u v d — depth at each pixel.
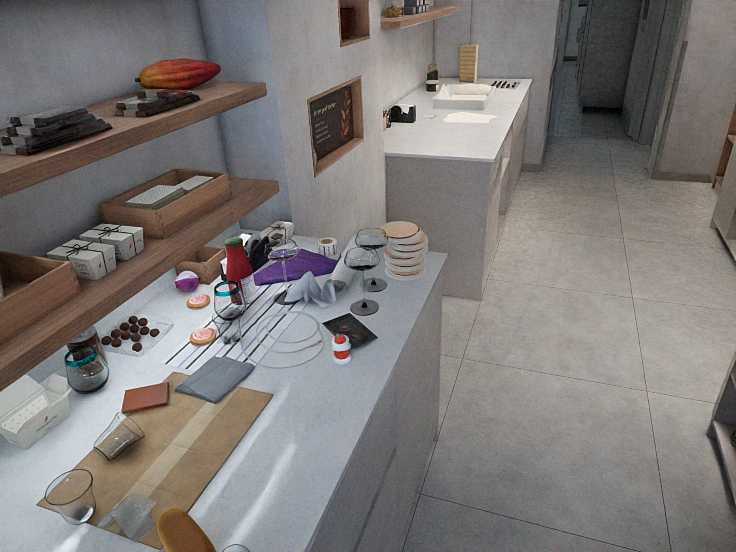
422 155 2.999
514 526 1.944
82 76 1.361
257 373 1.347
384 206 3.183
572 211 4.518
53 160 0.962
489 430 2.364
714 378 2.602
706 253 3.753
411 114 3.637
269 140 1.929
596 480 2.106
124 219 1.394
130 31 1.490
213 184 1.537
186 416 1.215
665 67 5.761
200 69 1.521
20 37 1.194
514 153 4.373
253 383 1.314
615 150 6.027
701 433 2.296
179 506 1.002
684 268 3.576
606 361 2.751
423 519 1.985
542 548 1.864
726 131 4.754
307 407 1.231
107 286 1.164
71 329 1.047
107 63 1.430
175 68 1.472
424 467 2.199
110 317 1.541
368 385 1.290
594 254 3.808
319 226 2.317
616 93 7.413
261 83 1.589
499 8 4.903
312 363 1.374
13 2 1.169
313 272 1.785
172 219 1.394
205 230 1.420
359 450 1.205
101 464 1.100
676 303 3.204
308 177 2.151
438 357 2.075
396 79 4.251
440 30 5.146
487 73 5.205
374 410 1.230
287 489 1.031
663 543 1.861
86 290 1.152
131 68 1.511
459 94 4.323
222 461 1.094
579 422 2.384
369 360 1.375
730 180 3.783
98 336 1.368
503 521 1.964
